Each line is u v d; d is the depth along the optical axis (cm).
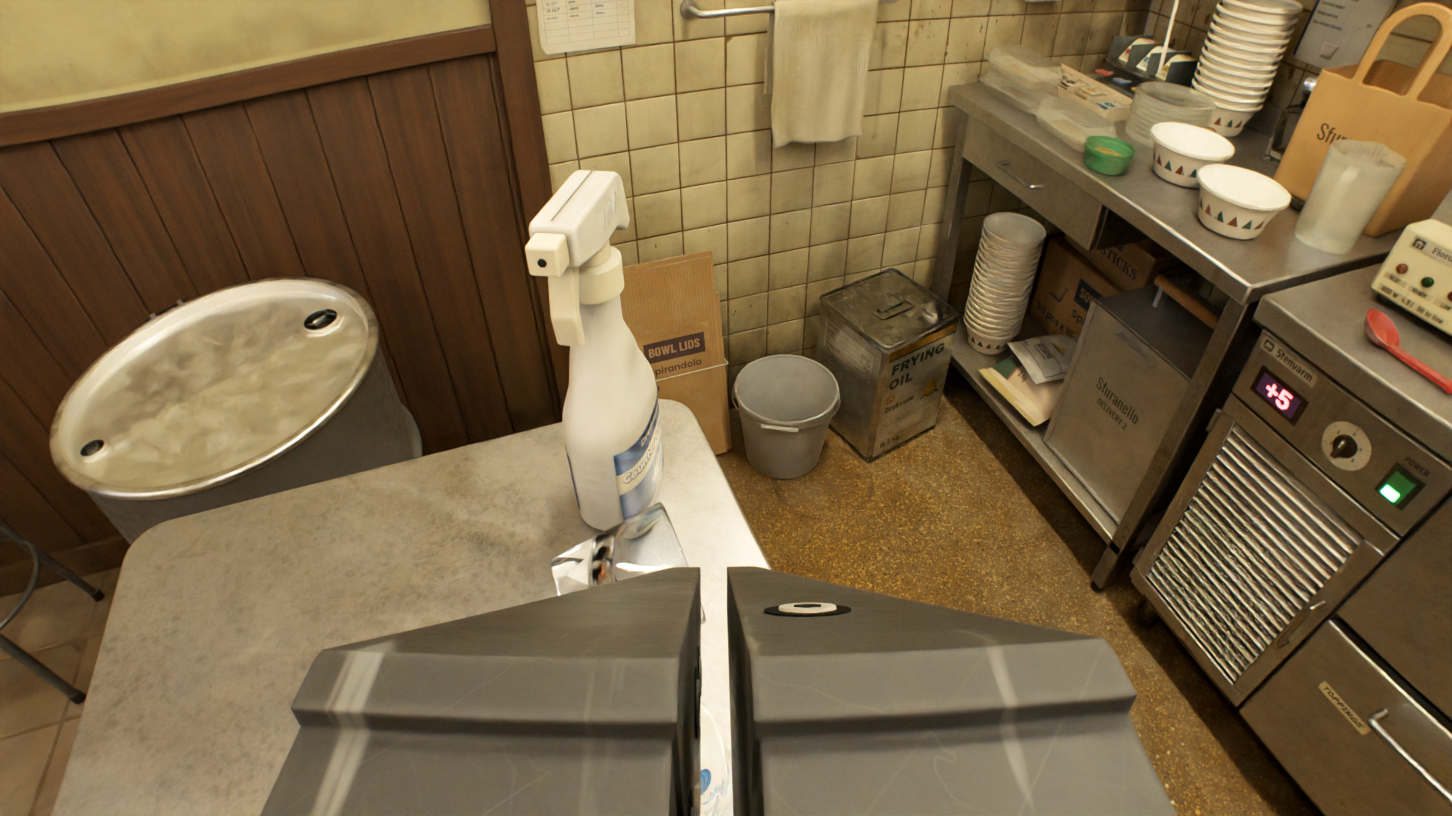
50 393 132.6
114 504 85.4
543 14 123.5
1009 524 170.4
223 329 109.9
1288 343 95.9
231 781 37.0
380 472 54.0
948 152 171.3
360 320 110.3
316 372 101.4
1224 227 108.9
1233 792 122.2
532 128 134.2
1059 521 170.5
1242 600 116.8
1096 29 161.9
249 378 100.8
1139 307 139.5
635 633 6.0
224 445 90.9
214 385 99.9
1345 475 94.4
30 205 112.1
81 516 151.8
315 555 48.4
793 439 170.6
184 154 116.4
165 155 115.3
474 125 132.2
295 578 47.0
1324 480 97.9
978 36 153.9
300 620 44.7
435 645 5.3
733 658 9.5
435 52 120.1
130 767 37.3
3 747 130.7
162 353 105.8
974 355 190.2
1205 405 119.1
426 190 136.8
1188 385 123.0
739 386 178.1
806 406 188.9
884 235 181.0
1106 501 151.1
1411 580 88.2
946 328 170.3
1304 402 98.2
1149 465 132.6
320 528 50.1
